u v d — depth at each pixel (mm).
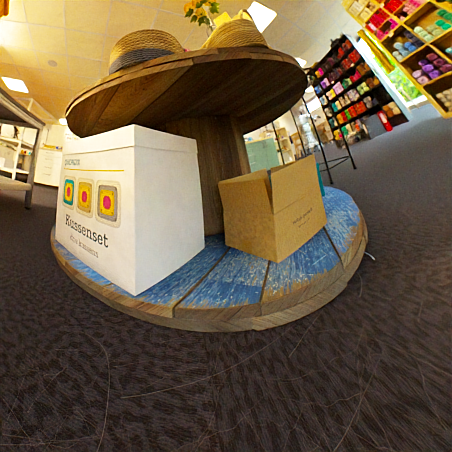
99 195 426
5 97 959
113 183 414
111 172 441
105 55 2824
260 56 490
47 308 120
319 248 137
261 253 222
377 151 487
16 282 166
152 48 597
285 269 135
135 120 906
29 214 806
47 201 1407
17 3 1918
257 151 2802
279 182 314
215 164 707
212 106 781
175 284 201
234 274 188
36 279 202
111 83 612
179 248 325
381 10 716
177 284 200
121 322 113
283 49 2663
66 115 887
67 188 563
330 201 305
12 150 4724
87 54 2798
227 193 464
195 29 2366
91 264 287
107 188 419
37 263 281
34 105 4674
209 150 758
